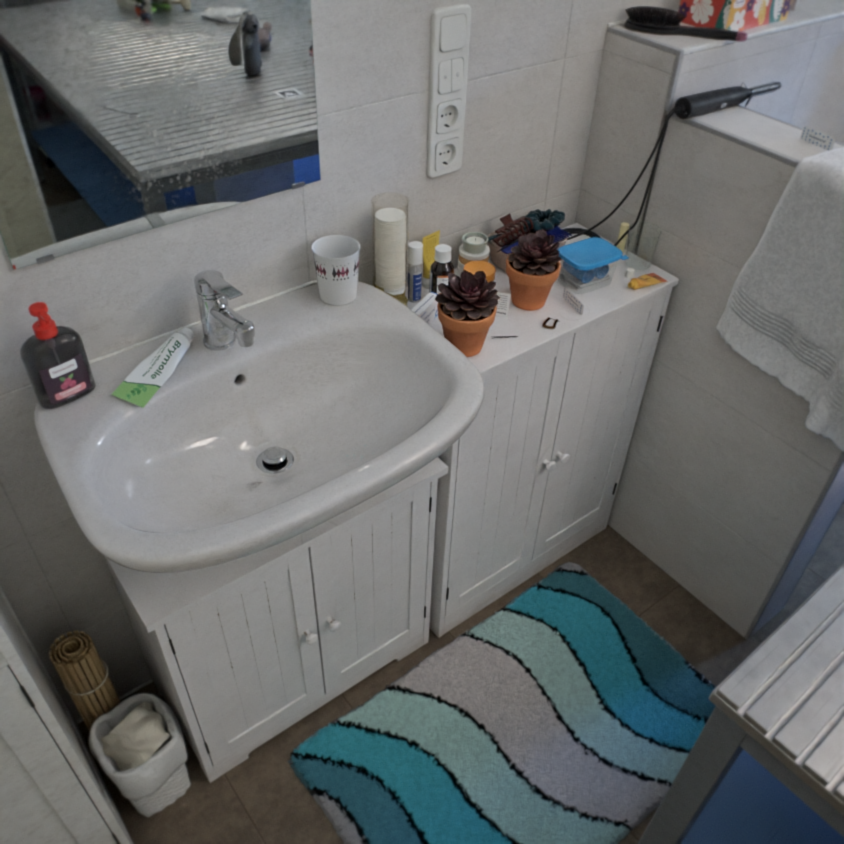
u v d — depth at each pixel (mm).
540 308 1536
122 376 1221
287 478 1260
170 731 1479
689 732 1712
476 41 1367
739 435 1685
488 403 1475
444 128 1417
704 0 1524
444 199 1530
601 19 1521
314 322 1343
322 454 1303
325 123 1273
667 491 1936
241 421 1313
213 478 1245
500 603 1978
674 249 1631
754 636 1921
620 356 1691
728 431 1706
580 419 1736
